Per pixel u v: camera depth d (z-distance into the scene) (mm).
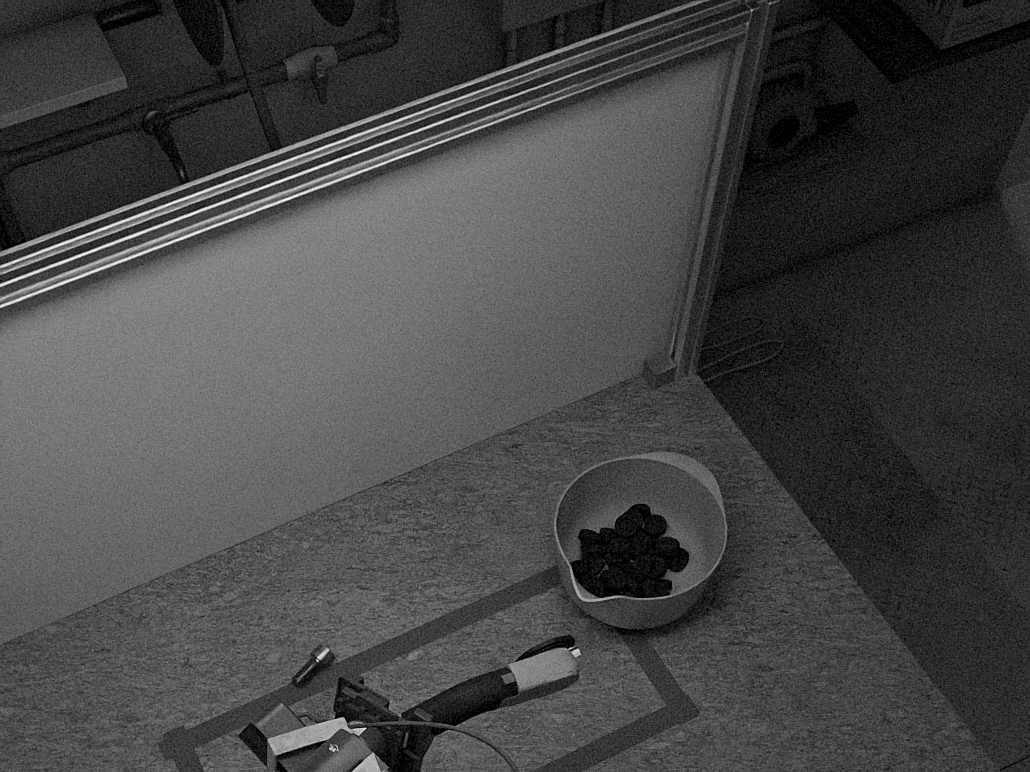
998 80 2973
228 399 1620
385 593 1841
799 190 3000
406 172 1450
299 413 1706
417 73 2272
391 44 2137
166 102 2058
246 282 1474
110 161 2154
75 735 1751
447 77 2307
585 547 1811
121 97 2064
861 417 3039
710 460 1933
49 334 1402
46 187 2142
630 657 1790
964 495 2939
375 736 1282
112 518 1704
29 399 1466
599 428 1962
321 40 2135
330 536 1884
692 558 1830
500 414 1921
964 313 3174
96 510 1676
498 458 1940
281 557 1870
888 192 3153
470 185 1511
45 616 1809
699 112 1588
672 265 1817
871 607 1819
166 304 1445
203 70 2087
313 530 1889
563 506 1768
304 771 1156
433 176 1473
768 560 1855
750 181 2541
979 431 3017
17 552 1671
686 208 1728
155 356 1502
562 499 1747
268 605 1835
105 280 1378
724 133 1588
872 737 1732
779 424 3034
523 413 1946
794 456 2993
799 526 1880
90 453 1584
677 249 1792
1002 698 2715
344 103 2259
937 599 2822
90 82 1853
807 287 3217
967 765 1713
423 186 1479
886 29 2433
